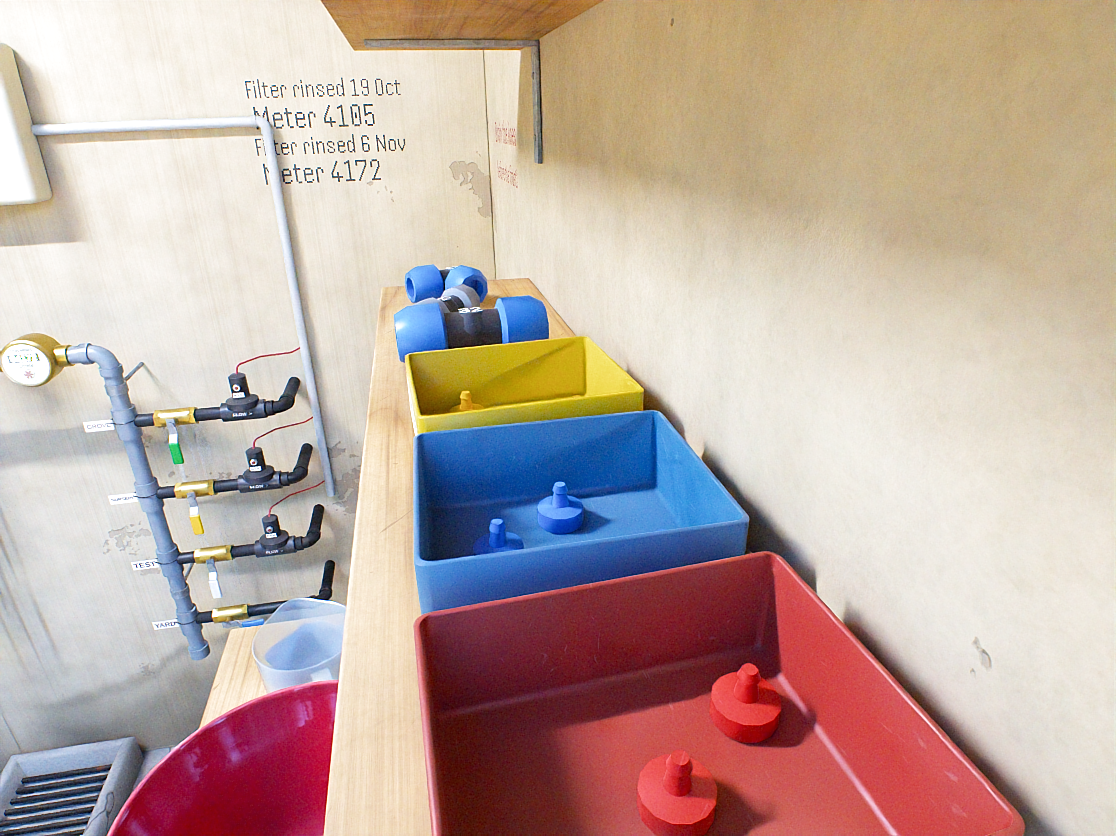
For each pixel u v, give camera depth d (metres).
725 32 0.340
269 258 1.326
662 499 0.413
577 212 0.684
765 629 0.290
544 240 0.871
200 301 1.328
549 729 0.259
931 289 0.221
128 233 1.250
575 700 0.272
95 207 1.220
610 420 0.408
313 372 1.437
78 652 1.574
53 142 1.164
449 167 1.335
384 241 1.363
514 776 0.240
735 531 0.299
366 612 0.328
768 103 0.308
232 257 1.309
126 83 1.155
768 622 0.287
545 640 0.264
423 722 0.201
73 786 1.613
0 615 1.492
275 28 1.174
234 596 1.609
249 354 1.391
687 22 0.382
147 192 1.230
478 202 1.374
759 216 0.327
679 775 0.214
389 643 0.308
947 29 0.201
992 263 0.196
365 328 1.425
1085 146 0.164
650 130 0.459
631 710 0.267
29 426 1.346
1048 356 0.181
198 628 1.451
